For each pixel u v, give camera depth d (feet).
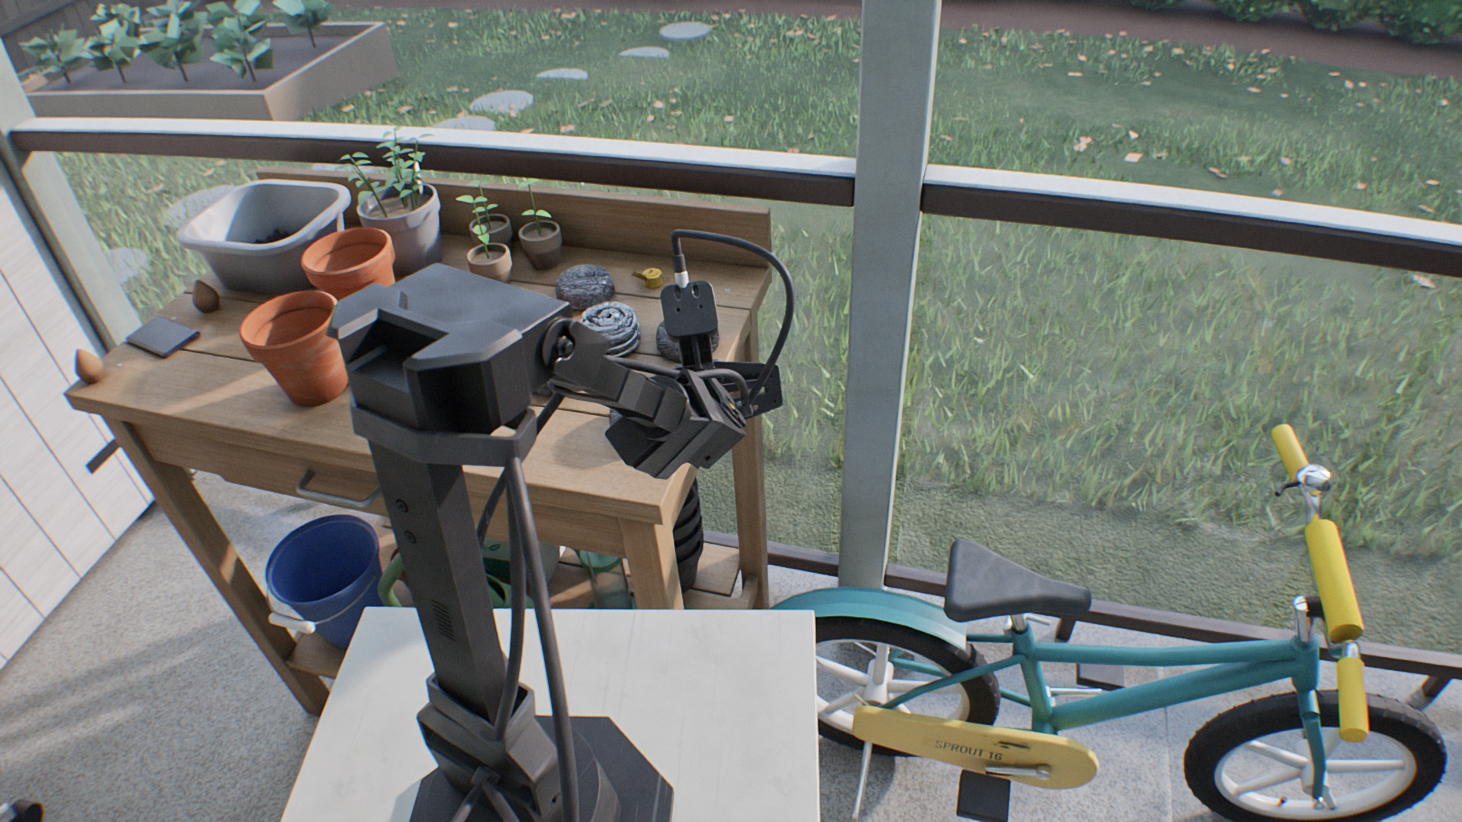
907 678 5.539
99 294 6.032
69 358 5.971
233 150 4.737
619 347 3.577
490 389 1.230
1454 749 4.884
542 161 4.272
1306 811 4.522
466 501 1.390
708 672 2.442
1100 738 5.158
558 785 1.746
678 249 2.427
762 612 2.589
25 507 5.747
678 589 3.596
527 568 1.216
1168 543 6.292
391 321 1.277
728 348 3.655
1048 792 4.922
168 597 6.204
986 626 5.811
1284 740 5.052
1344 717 2.842
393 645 2.543
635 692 2.402
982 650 5.671
